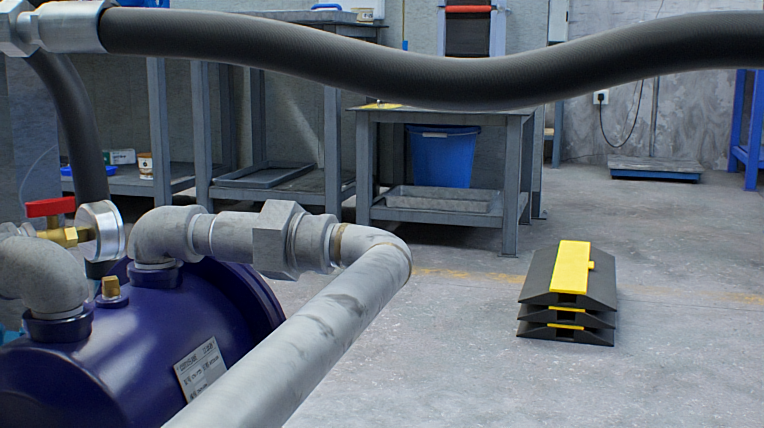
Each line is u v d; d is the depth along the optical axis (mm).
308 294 2237
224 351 604
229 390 296
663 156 4621
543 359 1776
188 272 654
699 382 1650
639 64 492
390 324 1999
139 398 500
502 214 2663
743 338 1900
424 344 1865
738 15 479
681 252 2703
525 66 505
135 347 527
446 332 1944
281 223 561
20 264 490
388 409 1530
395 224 3116
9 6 610
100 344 510
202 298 623
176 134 3617
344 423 1472
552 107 4749
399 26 3208
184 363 549
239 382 303
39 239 507
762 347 1841
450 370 1716
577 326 1864
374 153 3241
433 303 2163
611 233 2977
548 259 2184
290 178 3101
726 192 3832
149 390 511
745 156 4002
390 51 532
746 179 3875
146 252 601
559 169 4523
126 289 607
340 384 1643
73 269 502
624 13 4514
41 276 488
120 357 510
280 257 560
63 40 594
